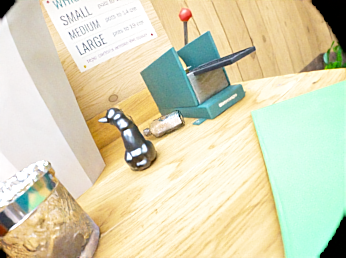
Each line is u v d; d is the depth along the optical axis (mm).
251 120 249
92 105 558
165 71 368
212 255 110
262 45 846
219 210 141
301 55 1003
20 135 239
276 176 129
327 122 147
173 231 145
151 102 612
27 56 245
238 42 781
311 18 1011
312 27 1041
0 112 219
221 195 155
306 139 145
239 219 125
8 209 111
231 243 111
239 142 215
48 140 267
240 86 336
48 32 308
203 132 293
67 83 335
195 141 278
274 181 126
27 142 246
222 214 136
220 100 321
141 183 243
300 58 995
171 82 373
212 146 239
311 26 1035
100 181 322
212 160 210
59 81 311
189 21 672
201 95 338
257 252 97
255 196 135
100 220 209
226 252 107
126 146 270
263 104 275
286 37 920
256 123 214
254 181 149
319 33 1026
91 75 545
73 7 493
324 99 180
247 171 165
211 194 162
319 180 105
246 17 785
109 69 564
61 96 305
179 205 169
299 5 962
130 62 587
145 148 266
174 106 428
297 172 121
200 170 203
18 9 233
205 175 191
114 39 557
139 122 604
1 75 215
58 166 279
